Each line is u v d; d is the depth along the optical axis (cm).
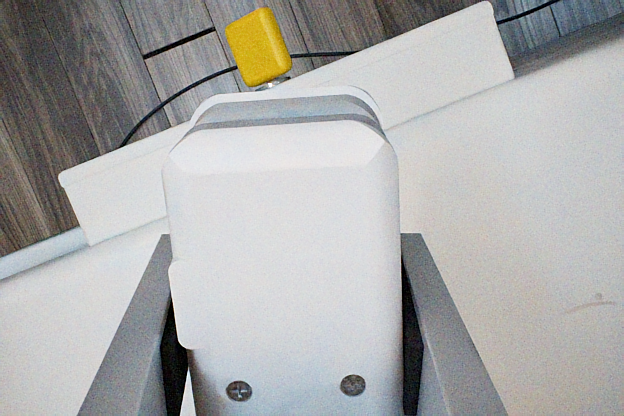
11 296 37.9
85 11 121.9
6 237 126.5
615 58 35.8
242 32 40.9
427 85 37.6
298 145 10.3
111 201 38.7
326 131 10.4
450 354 10.6
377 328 11.2
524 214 36.6
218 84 122.6
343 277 10.9
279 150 10.3
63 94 123.5
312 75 37.7
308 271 10.9
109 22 122.0
